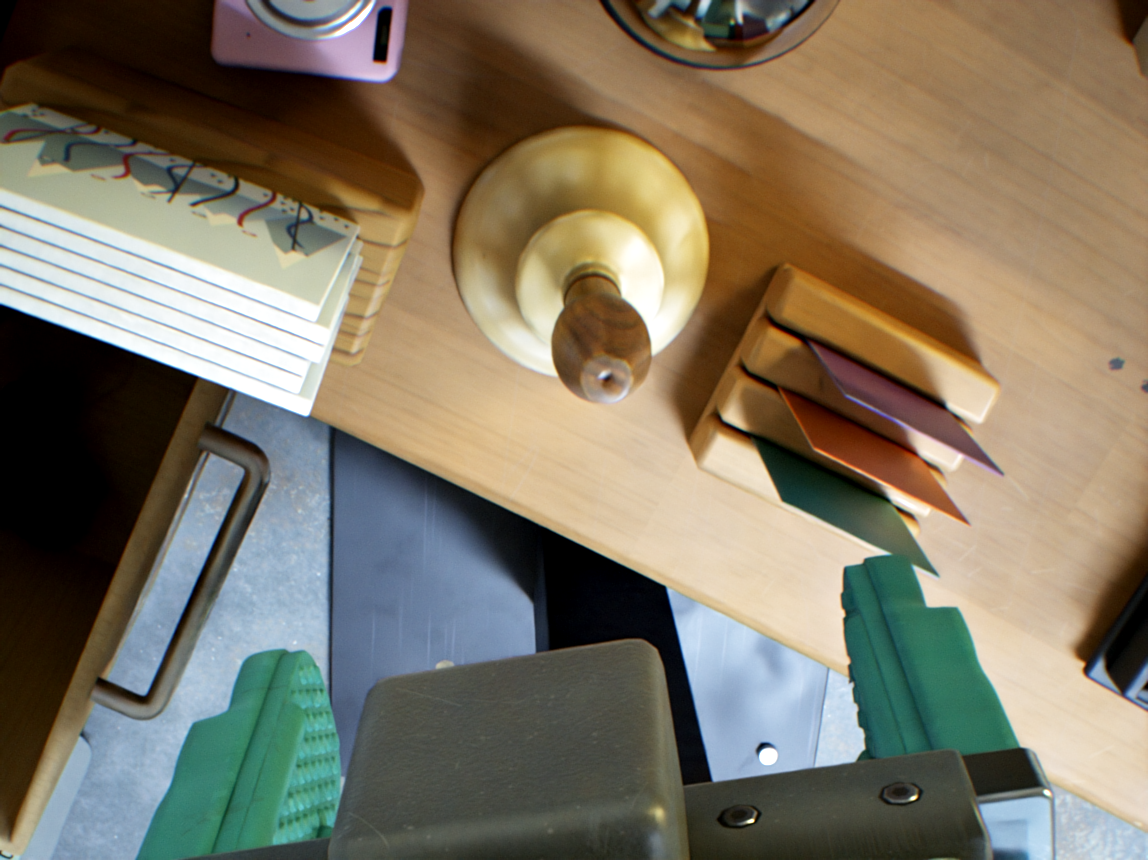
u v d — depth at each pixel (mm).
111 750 1682
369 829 154
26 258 340
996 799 193
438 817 153
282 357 352
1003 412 559
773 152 517
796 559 587
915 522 554
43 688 1198
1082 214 524
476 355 551
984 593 592
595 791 151
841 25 496
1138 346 546
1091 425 561
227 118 481
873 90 506
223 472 1541
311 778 263
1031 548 583
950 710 213
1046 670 607
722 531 582
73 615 1308
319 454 1533
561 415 561
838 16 495
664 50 482
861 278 537
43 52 499
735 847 180
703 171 520
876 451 515
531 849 151
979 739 206
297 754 248
